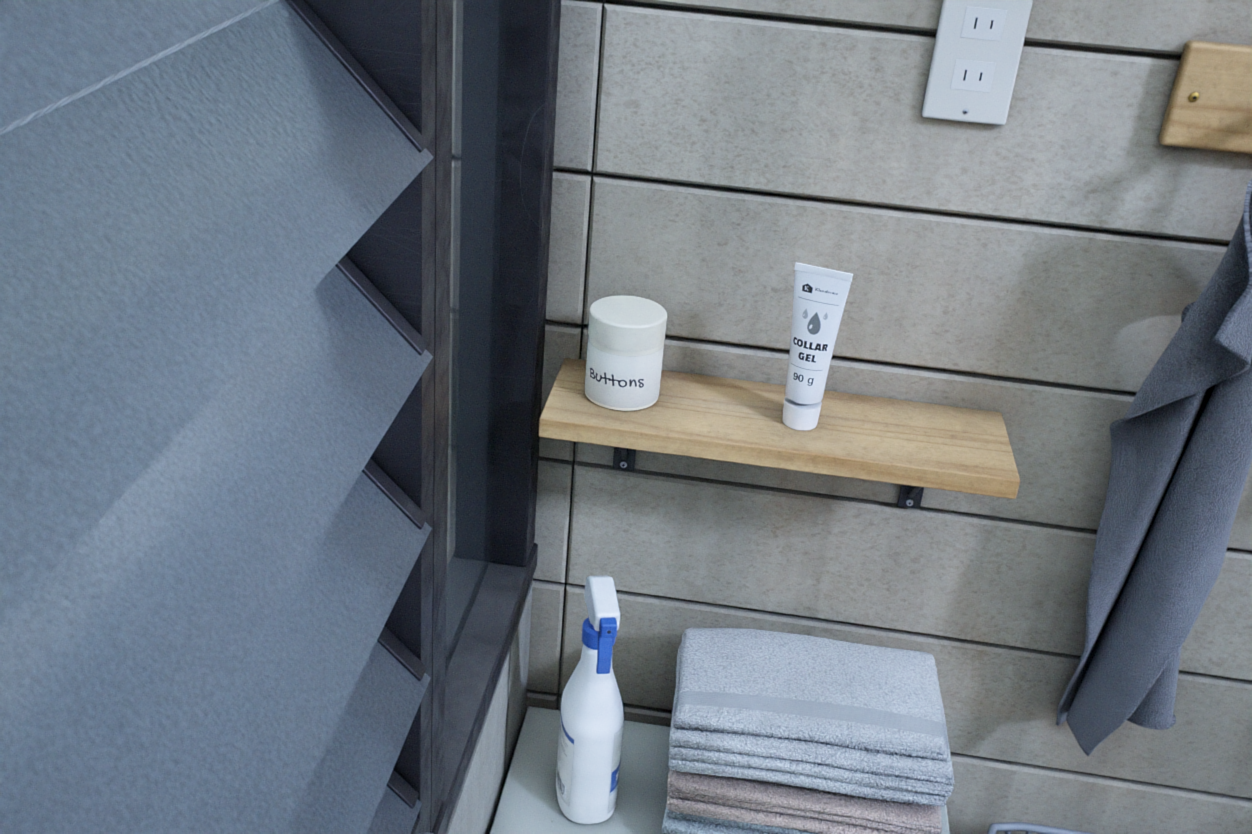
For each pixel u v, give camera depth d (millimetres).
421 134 711
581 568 1374
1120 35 1061
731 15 1104
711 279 1204
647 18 1102
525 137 1112
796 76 1109
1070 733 1389
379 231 740
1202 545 1155
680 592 1371
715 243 1187
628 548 1354
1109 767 1402
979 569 1310
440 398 838
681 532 1336
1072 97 1088
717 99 1126
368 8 682
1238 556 1267
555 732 1401
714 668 1248
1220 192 1108
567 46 1122
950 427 1189
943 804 1182
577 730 1235
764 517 1315
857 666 1255
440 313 808
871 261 1176
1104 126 1095
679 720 1184
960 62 1078
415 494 820
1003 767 1422
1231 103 1058
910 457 1133
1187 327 1092
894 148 1126
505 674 1279
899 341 1208
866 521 1302
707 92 1125
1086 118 1094
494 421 1246
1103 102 1086
